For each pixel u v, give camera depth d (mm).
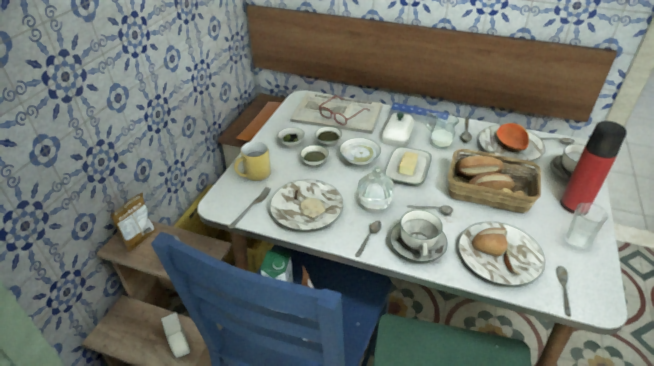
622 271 2031
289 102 1719
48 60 1199
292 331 954
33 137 1207
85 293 1516
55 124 1262
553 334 1167
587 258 1133
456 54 1859
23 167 1198
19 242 1236
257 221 1244
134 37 1473
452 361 1243
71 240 1408
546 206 1276
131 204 1446
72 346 1513
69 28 1238
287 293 841
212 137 2064
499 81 1866
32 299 1318
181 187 1916
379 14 1898
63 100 1270
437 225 1143
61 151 1301
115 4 1370
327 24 1974
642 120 2950
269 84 2320
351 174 1392
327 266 1496
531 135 1507
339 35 1986
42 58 1181
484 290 1064
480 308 1894
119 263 1476
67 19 1226
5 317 666
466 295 1075
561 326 1130
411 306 1905
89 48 1315
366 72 2052
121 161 1541
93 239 1497
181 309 1906
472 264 1100
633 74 1691
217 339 1247
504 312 1878
